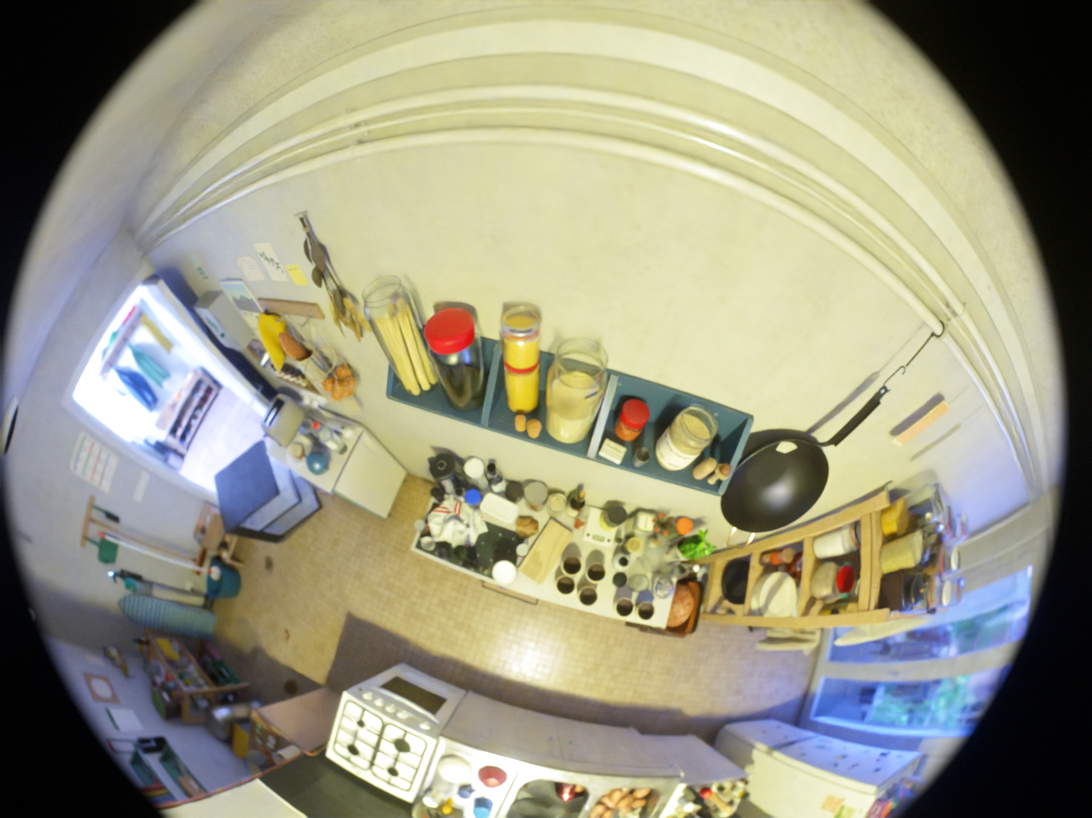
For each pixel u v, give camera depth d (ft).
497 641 5.891
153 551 3.451
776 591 3.476
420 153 1.116
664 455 2.126
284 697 4.402
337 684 4.959
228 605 5.385
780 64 0.313
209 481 7.243
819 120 0.399
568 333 1.971
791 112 0.447
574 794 2.402
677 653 5.606
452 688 4.983
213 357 3.619
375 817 1.504
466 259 1.679
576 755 3.204
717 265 1.211
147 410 5.734
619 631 5.977
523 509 4.935
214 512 5.390
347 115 0.813
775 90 0.408
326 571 6.397
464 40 0.557
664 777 2.398
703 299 1.404
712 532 4.465
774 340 1.397
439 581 6.517
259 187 1.165
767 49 0.283
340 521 7.066
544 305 1.829
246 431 8.259
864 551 1.843
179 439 7.582
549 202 1.243
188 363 7.648
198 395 7.982
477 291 1.884
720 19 0.262
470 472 4.496
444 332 1.813
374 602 6.153
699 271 1.281
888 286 0.669
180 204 1.314
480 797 2.298
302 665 5.039
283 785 1.176
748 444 2.267
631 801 2.325
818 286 1.009
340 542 6.800
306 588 6.107
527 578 4.411
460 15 0.461
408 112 0.910
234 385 5.023
